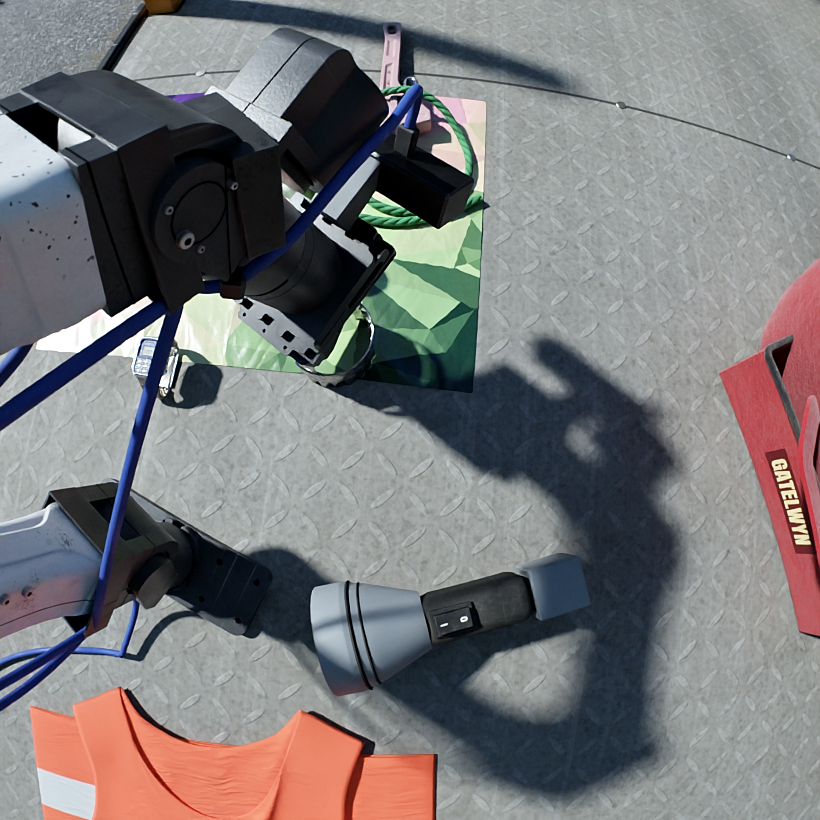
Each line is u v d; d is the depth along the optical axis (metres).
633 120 0.536
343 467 0.437
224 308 0.474
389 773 0.366
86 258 0.118
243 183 0.143
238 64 0.565
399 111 0.208
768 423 0.384
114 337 0.141
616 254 0.486
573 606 0.340
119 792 0.353
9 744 0.367
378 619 0.332
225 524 0.426
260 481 0.435
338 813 0.352
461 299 0.473
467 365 0.457
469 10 0.590
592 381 0.453
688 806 0.350
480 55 0.562
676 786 0.357
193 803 0.355
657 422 0.443
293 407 0.450
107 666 0.393
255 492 0.433
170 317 0.161
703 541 0.415
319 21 0.586
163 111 0.119
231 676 0.393
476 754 0.375
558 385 0.453
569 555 0.362
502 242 0.489
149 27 0.602
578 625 0.401
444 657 0.397
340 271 0.287
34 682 0.215
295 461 0.439
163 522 0.399
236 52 0.573
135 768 0.358
